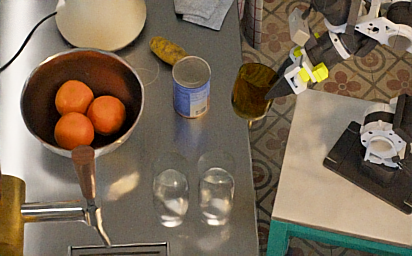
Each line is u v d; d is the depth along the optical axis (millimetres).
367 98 3264
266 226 3018
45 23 2262
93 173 1502
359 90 3280
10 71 2193
